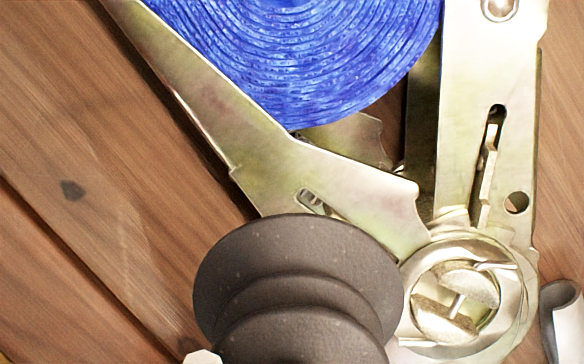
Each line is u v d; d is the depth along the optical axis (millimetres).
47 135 234
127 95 231
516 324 216
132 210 246
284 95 197
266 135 192
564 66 234
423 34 195
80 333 264
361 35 194
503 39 194
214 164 241
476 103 199
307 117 199
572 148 245
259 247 112
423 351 214
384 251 115
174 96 188
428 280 211
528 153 205
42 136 234
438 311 209
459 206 208
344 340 104
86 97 230
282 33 192
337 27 193
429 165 235
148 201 245
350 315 109
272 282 108
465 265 206
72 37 223
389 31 194
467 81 197
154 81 229
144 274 256
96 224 247
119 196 244
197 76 186
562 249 260
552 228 257
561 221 256
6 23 220
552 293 265
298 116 199
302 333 103
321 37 193
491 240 207
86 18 221
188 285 258
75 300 259
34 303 259
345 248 113
